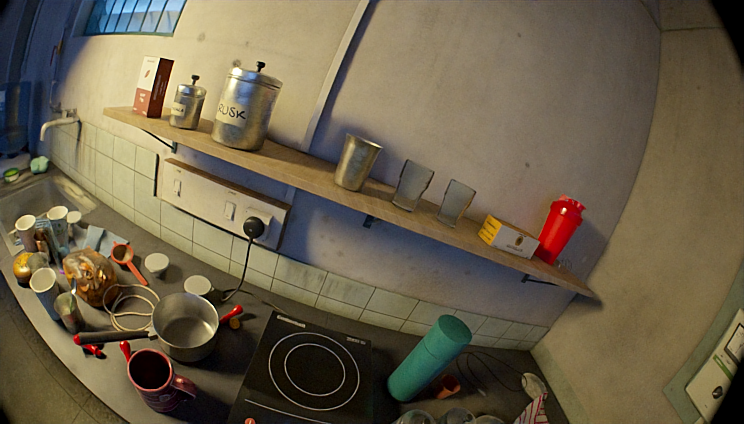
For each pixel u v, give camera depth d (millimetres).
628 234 565
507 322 766
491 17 445
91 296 311
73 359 193
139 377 267
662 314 313
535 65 480
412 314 740
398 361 640
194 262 668
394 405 490
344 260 685
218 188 569
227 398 360
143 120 347
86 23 408
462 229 487
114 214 622
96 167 578
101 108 512
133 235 605
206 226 647
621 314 489
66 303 244
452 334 433
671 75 313
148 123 345
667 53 297
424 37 480
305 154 564
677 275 297
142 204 627
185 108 373
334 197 393
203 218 599
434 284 712
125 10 503
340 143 576
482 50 481
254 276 701
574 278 529
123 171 586
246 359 471
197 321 490
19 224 205
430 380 462
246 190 587
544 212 625
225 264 691
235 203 582
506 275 703
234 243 663
